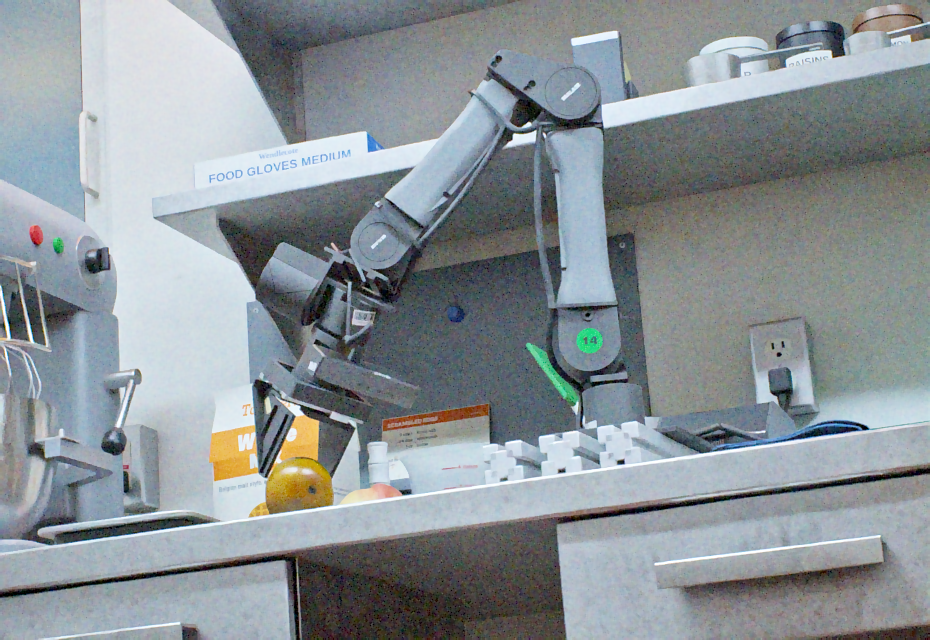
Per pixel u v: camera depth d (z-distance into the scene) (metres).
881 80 2.263
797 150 2.469
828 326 2.508
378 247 2.100
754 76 2.295
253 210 2.541
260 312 2.798
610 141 2.391
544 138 2.153
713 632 1.797
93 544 2.032
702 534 1.820
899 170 2.519
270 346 2.781
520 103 2.122
